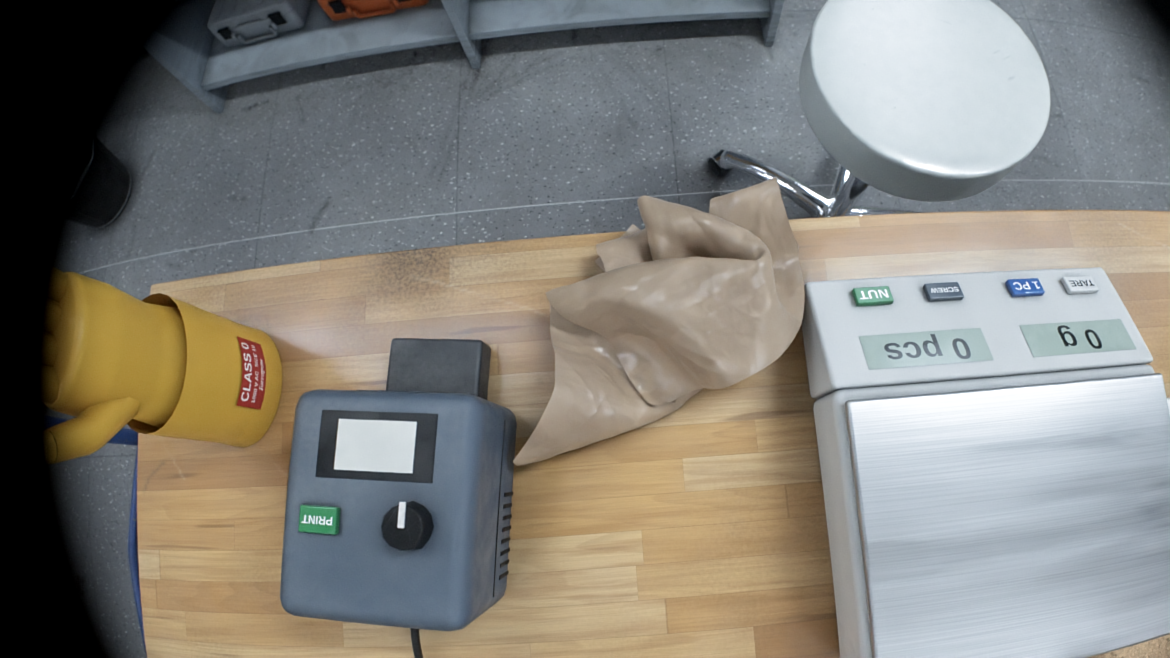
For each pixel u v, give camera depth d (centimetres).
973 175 75.2
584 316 43.0
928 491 36.5
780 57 153.3
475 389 43.5
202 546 44.0
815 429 45.6
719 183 146.5
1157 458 36.7
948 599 35.3
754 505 44.6
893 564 35.7
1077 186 146.8
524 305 47.5
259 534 44.2
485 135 149.3
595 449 45.4
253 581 43.6
